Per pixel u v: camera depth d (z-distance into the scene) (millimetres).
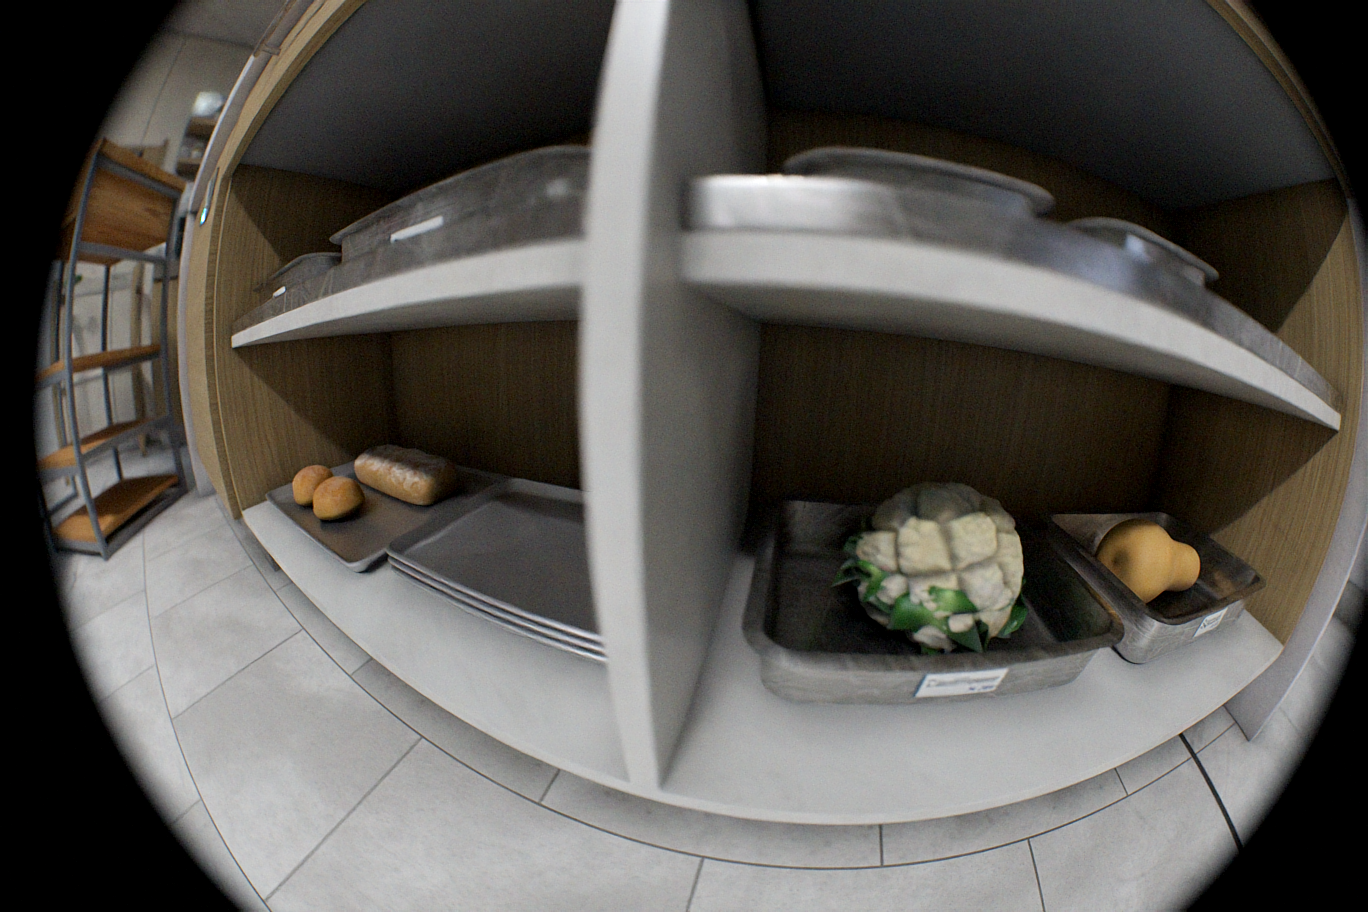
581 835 188
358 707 232
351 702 233
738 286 142
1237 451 192
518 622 254
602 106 93
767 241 125
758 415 515
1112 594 220
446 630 258
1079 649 159
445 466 507
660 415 131
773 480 528
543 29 231
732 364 280
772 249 125
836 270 122
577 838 184
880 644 281
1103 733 122
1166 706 104
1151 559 208
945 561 238
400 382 652
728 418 282
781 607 339
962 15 166
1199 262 106
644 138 93
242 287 279
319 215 396
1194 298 80
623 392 110
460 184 185
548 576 327
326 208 406
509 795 209
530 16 207
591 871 154
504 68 281
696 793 158
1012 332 186
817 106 390
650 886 148
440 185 180
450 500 498
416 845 120
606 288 105
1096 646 155
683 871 166
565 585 318
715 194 125
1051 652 166
